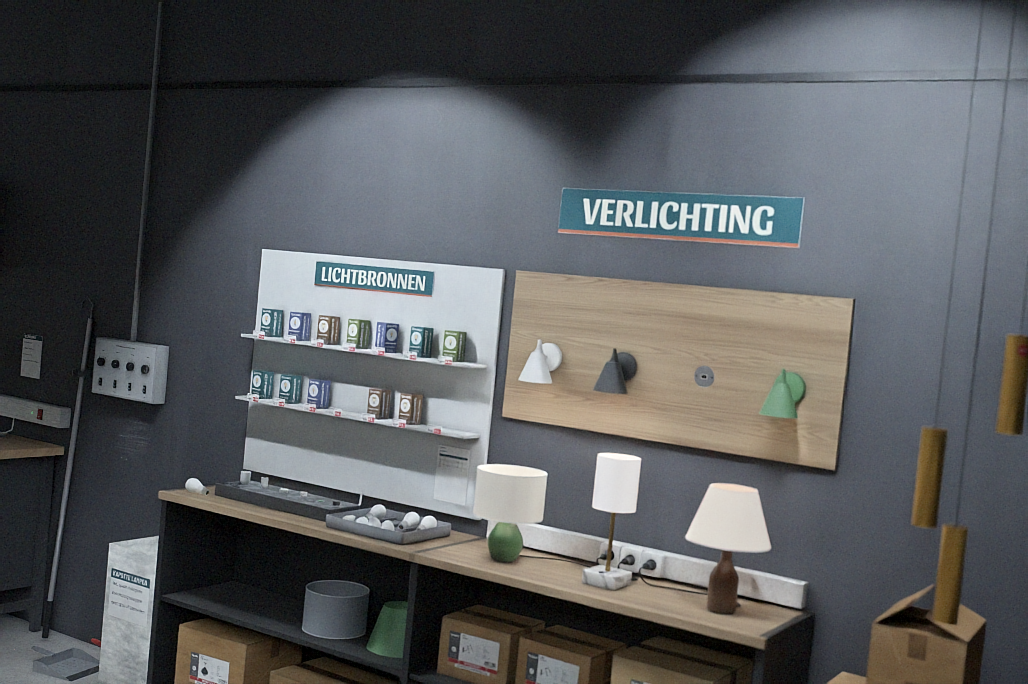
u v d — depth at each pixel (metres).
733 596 3.675
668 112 4.127
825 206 3.832
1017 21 3.534
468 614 4.226
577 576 4.002
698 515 3.683
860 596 3.755
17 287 6.006
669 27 4.130
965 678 3.201
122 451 5.576
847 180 3.795
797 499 3.867
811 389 3.825
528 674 3.988
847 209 3.794
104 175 5.670
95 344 5.687
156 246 5.474
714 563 3.987
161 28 5.438
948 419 3.622
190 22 5.377
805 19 3.875
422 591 4.158
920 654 3.226
